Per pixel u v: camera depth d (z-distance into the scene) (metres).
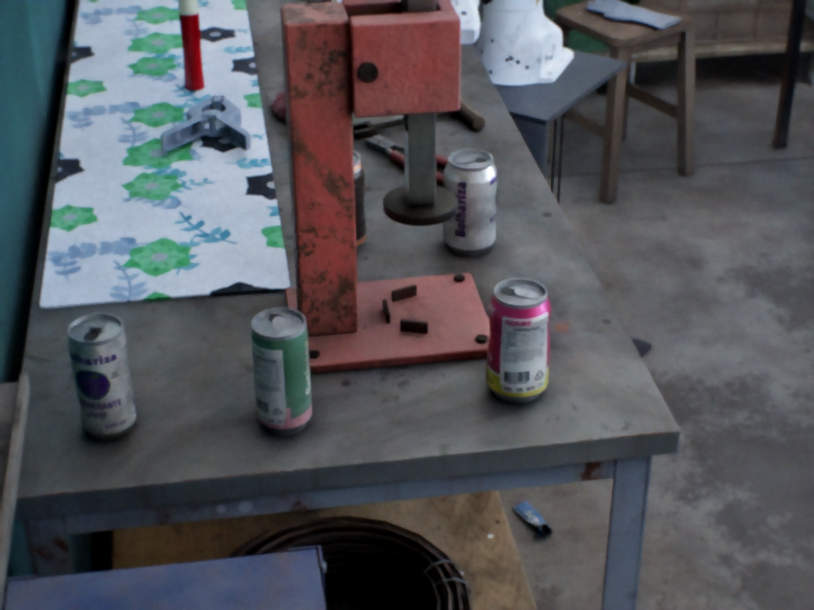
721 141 4.081
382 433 1.440
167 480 1.377
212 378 1.528
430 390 1.505
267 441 1.430
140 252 1.763
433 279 1.683
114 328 1.393
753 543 2.579
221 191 1.906
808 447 2.826
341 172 1.476
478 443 1.424
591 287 1.688
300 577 1.315
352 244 1.522
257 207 1.865
